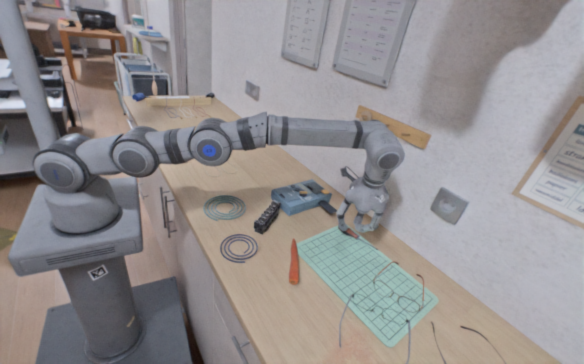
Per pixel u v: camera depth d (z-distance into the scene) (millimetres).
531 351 653
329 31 1028
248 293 669
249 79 1584
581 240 575
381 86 892
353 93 991
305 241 853
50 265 702
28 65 691
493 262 720
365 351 592
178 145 660
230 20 1636
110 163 668
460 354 620
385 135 647
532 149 612
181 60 2834
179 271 1325
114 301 904
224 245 785
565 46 542
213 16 1816
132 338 1057
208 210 904
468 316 711
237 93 1742
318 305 671
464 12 668
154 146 658
